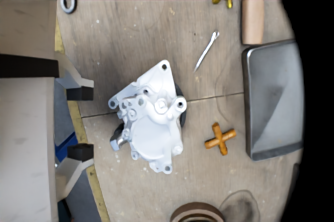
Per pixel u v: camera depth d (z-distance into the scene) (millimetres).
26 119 73
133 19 314
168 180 403
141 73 341
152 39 316
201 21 285
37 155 78
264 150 315
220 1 266
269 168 328
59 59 100
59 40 365
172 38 306
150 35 315
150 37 316
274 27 252
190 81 321
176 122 227
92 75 371
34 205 76
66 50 369
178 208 419
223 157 349
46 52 83
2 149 63
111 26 328
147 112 231
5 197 63
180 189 402
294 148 279
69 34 356
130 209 466
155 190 422
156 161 259
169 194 415
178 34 302
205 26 285
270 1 240
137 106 230
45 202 82
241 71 291
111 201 475
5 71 58
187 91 328
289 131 290
